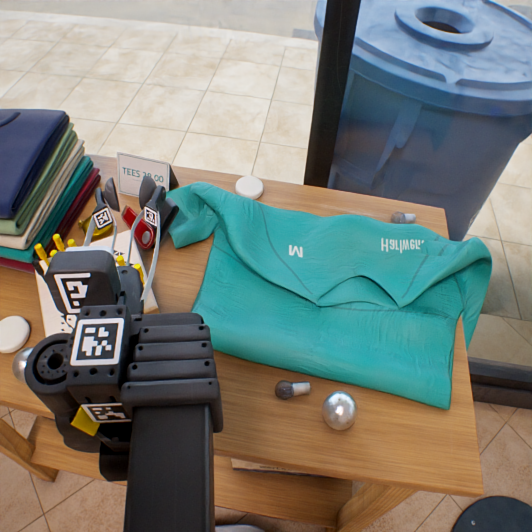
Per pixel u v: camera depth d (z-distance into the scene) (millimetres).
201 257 643
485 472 1201
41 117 610
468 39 948
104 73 2444
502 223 1858
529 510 1121
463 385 540
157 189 483
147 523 198
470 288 653
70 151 645
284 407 510
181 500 205
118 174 702
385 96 899
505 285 1640
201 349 254
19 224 536
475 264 635
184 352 252
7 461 1136
